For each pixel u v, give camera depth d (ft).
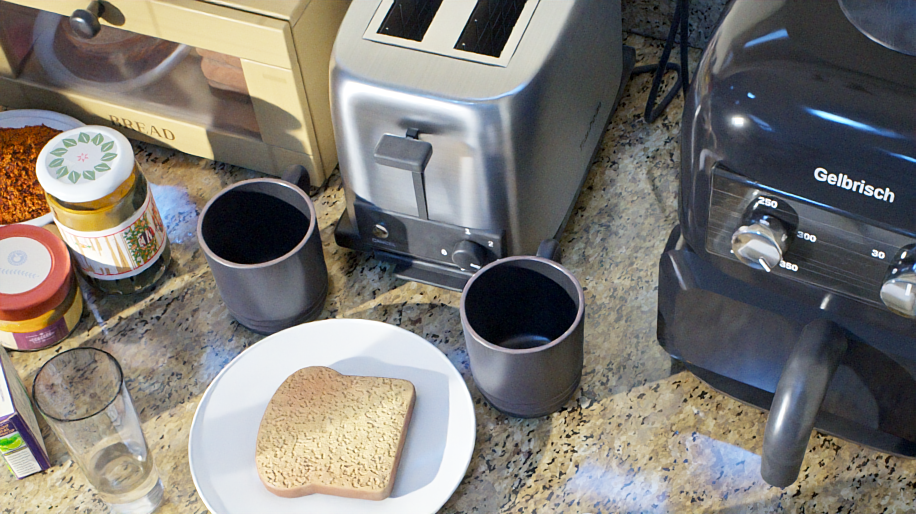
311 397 3.728
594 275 3.970
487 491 3.649
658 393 3.769
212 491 3.628
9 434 3.583
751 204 3.083
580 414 3.749
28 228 3.864
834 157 2.925
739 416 3.723
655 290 3.934
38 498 3.704
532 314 3.786
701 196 3.187
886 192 2.921
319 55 3.898
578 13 3.633
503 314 3.768
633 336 3.863
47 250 3.836
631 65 4.241
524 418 3.744
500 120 3.470
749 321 3.410
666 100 4.249
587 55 3.765
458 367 3.841
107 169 3.689
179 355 3.905
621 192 4.111
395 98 3.494
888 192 2.920
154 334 3.943
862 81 2.901
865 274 3.100
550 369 3.563
